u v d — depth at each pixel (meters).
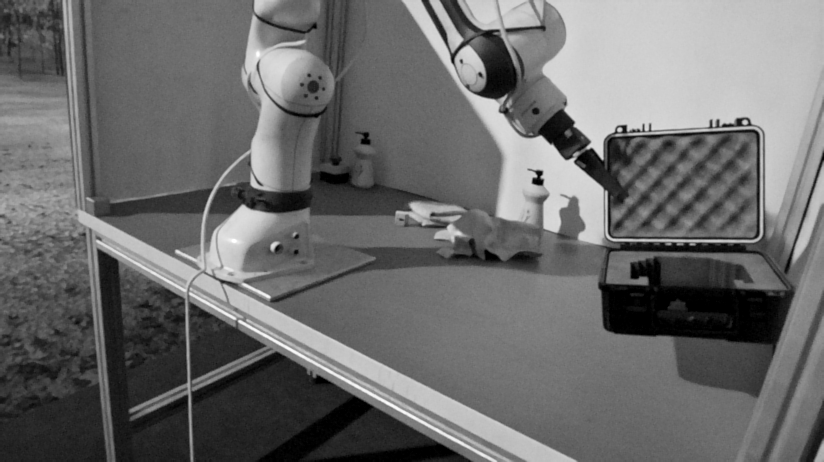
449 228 1.227
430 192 1.619
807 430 0.434
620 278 0.677
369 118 1.699
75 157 1.146
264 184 0.934
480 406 0.644
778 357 0.439
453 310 0.892
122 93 1.220
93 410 1.730
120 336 1.290
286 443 1.688
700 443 0.615
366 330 0.795
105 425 1.355
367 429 1.796
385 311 0.862
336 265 1.003
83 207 1.167
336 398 1.941
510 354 0.771
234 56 1.437
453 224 1.222
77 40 1.064
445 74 1.509
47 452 1.532
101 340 1.267
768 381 0.452
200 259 0.940
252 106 1.522
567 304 0.964
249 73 0.913
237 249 0.898
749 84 1.092
